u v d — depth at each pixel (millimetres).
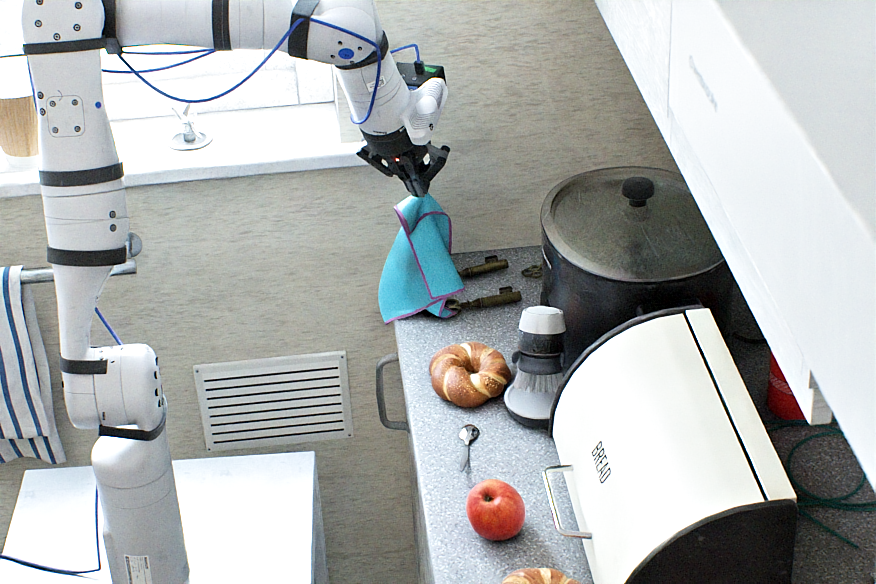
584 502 1771
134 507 1875
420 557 2449
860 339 735
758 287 1351
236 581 1971
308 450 2496
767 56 875
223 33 1777
